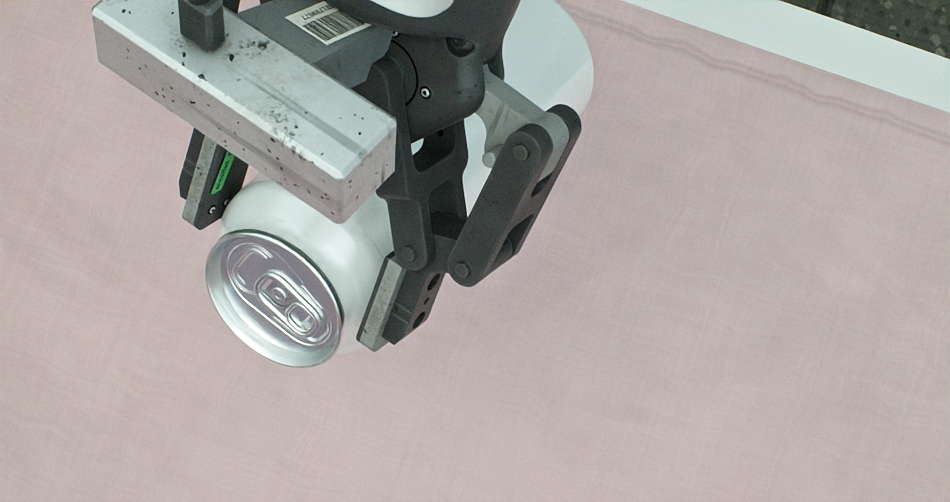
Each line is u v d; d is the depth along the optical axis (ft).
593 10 2.950
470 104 2.097
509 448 2.875
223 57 1.944
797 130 2.919
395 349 2.898
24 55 2.970
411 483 2.874
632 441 2.871
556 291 2.901
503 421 2.881
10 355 2.915
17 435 2.900
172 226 2.931
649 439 2.871
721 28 2.944
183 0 1.906
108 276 2.925
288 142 1.903
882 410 2.865
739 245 2.901
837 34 2.937
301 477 2.880
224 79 1.932
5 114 2.960
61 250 2.932
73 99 2.959
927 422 2.860
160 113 2.952
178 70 1.939
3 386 2.910
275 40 1.962
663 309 2.892
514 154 2.072
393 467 2.877
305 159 1.899
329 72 2.008
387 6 1.835
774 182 2.911
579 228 2.911
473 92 2.090
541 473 2.870
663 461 2.866
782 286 2.892
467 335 2.897
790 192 2.908
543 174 2.107
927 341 2.875
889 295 2.885
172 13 1.968
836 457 2.859
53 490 2.889
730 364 2.880
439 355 2.895
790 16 2.943
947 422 2.859
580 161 2.923
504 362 2.891
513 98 2.104
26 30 2.975
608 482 2.865
